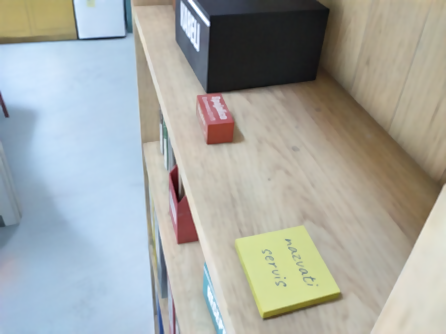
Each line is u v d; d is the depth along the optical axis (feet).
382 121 1.838
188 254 2.646
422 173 1.597
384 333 0.379
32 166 9.525
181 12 2.189
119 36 15.725
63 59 13.904
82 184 9.173
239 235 1.284
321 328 1.056
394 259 1.250
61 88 12.385
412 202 1.460
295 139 1.715
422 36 1.539
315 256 1.201
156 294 4.531
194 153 1.592
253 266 1.158
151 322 6.733
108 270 7.459
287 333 1.039
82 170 9.540
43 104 11.625
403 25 1.632
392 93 1.749
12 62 13.508
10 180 7.726
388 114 1.791
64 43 14.917
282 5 1.911
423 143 1.602
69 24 14.661
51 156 9.856
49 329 6.501
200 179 1.476
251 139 1.692
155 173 3.239
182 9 2.159
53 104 11.659
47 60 13.773
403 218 1.393
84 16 14.591
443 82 1.467
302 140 1.713
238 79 1.972
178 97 1.914
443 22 1.432
